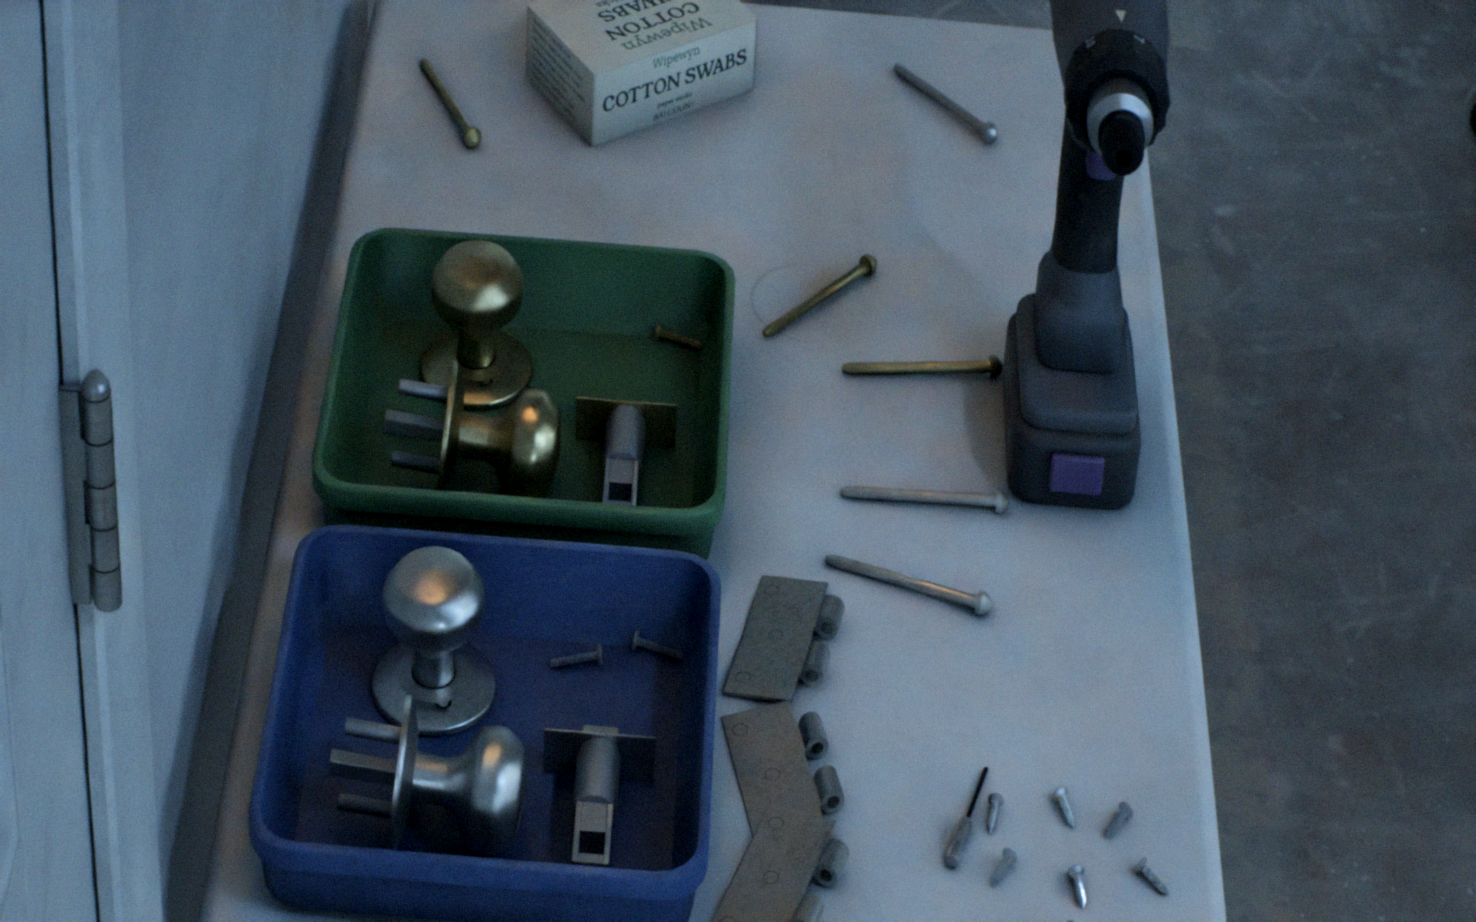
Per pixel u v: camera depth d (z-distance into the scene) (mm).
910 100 2179
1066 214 1871
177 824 1713
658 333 1974
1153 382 1985
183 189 1617
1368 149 3635
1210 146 3618
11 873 1291
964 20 3764
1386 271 3477
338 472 1871
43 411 1303
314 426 1916
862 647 1810
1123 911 1684
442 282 1906
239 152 1800
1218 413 3291
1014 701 1787
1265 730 2978
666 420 1902
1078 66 1754
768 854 1693
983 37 2238
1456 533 3183
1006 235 2080
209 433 1753
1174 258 3468
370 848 1620
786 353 1985
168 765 1674
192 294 1666
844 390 1963
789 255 2053
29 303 1262
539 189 2088
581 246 1967
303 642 1760
